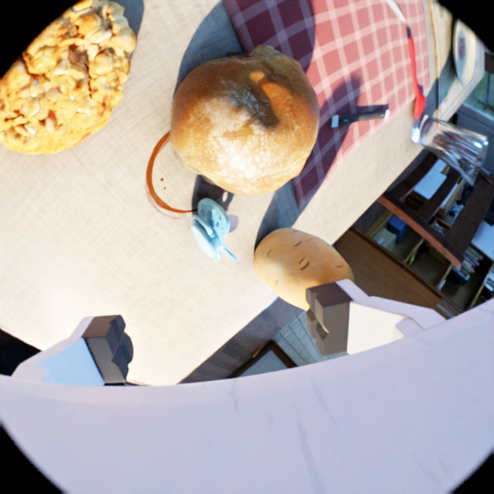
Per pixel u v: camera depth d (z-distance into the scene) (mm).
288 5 143
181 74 143
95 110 109
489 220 2044
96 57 90
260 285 333
